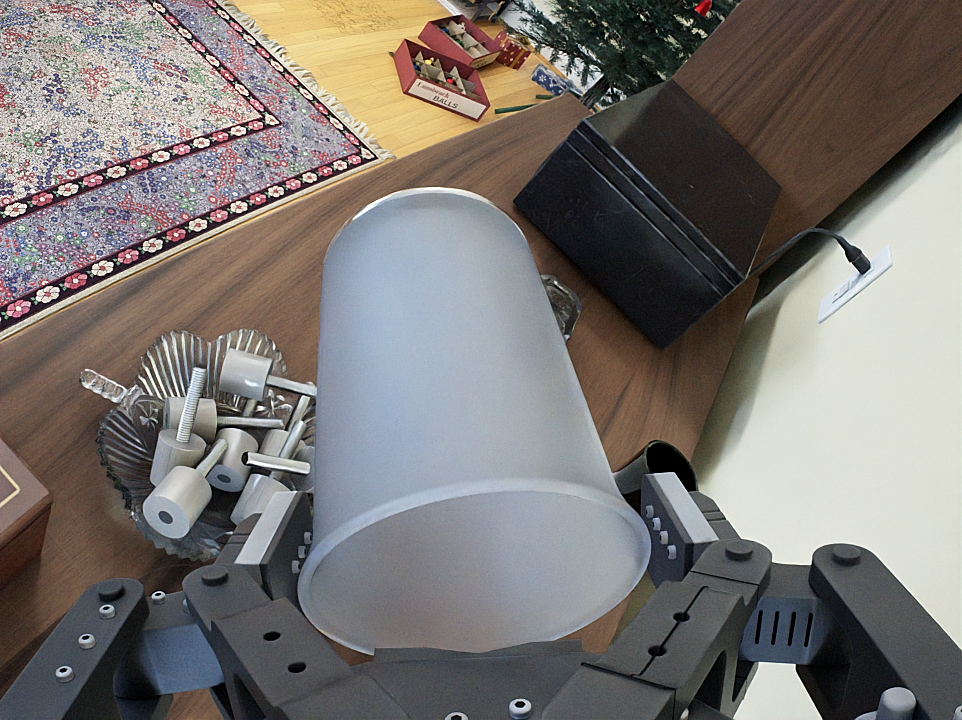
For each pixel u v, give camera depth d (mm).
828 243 1100
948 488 386
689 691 87
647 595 634
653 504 158
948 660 87
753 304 1215
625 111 822
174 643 118
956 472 391
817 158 1051
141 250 1461
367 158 2127
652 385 760
